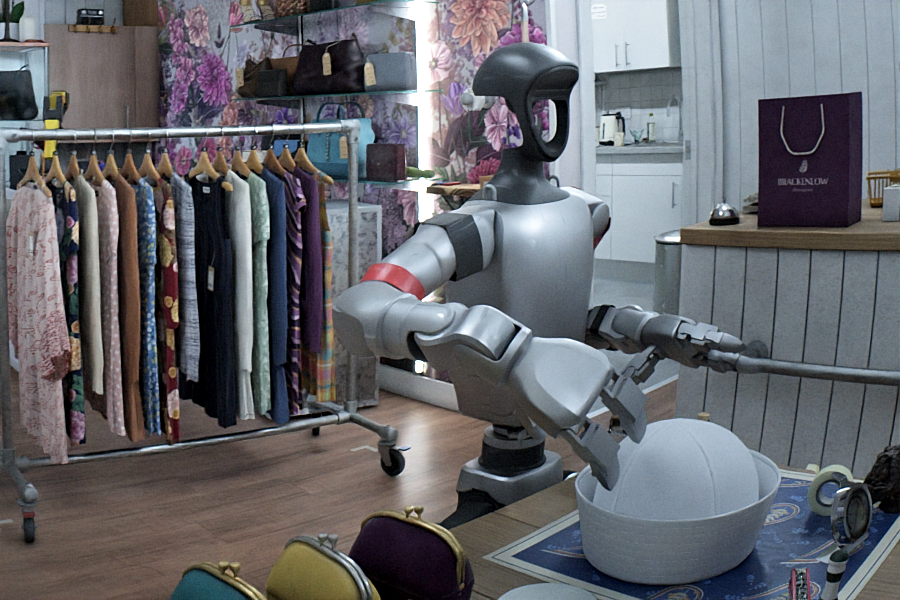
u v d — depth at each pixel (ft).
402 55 12.714
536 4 11.213
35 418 9.305
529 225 3.625
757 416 5.895
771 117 6.327
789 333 5.774
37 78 18.937
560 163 10.844
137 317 9.147
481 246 3.501
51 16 20.912
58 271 8.810
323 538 2.385
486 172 11.831
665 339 3.351
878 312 5.076
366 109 14.122
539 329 3.560
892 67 9.994
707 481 2.315
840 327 5.360
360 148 13.212
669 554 2.249
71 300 9.070
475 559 2.745
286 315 9.677
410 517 2.540
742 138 12.293
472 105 11.886
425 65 13.011
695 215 12.563
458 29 12.453
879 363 4.980
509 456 3.641
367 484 9.543
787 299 5.844
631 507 2.423
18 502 8.452
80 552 8.107
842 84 10.749
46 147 14.761
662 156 18.525
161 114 19.948
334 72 13.667
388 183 12.132
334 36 14.906
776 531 2.385
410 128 13.221
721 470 2.331
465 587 2.335
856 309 5.258
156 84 20.065
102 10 19.829
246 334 9.555
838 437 5.164
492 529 2.967
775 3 11.883
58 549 8.168
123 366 9.416
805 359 5.595
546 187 3.823
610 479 2.396
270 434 10.204
